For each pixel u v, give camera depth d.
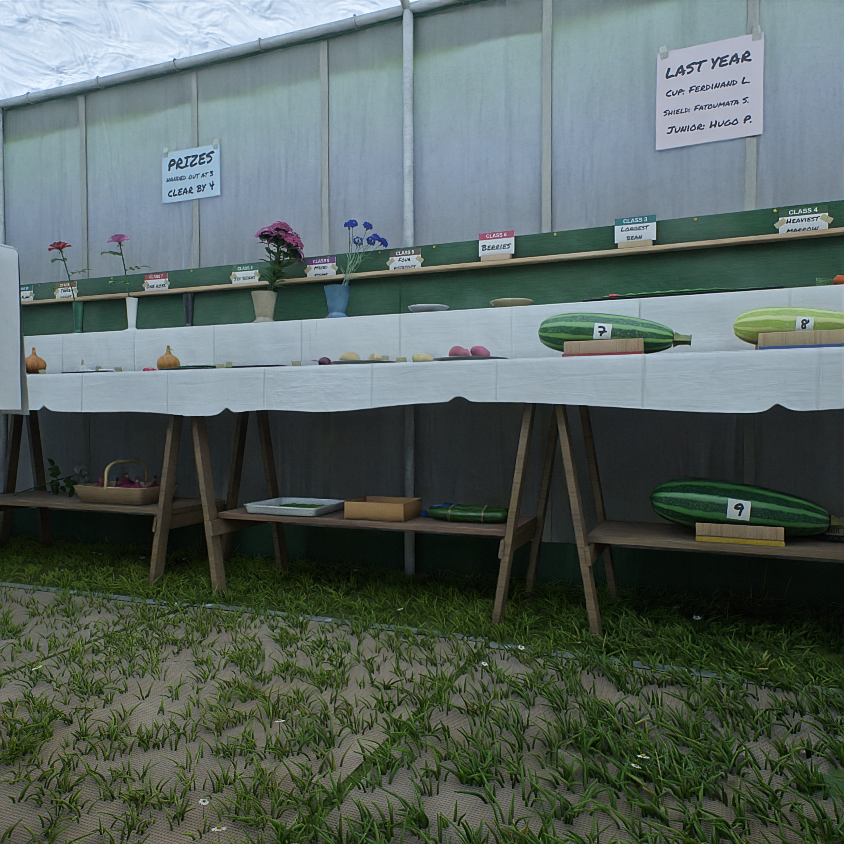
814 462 2.082
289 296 2.654
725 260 2.076
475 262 2.328
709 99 2.177
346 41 2.669
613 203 2.297
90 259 3.173
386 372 1.983
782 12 2.111
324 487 2.711
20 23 2.877
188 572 2.657
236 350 2.499
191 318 2.661
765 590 2.130
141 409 2.323
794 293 1.829
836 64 2.057
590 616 1.823
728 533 1.777
